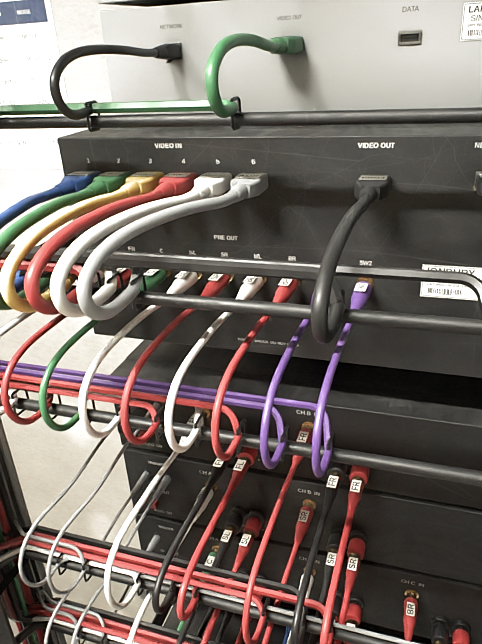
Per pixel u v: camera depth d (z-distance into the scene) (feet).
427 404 1.590
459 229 1.260
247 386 1.723
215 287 1.392
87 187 1.338
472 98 1.402
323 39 1.450
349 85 1.477
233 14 1.491
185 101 1.171
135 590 1.425
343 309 0.925
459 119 1.024
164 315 1.614
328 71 1.478
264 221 1.396
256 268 0.970
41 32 2.673
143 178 1.362
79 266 1.090
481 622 1.782
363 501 1.721
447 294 1.330
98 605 4.619
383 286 1.372
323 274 0.796
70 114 1.164
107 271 1.082
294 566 1.938
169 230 1.491
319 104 1.520
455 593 1.764
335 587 1.271
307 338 1.500
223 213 1.421
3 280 0.938
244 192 1.248
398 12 1.373
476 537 1.647
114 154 1.446
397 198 1.273
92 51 1.213
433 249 1.297
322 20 1.432
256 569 1.226
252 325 1.536
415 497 1.679
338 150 1.268
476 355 1.374
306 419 1.656
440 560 1.726
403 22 1.379
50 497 4.200
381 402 1.611
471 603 1.761
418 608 1.841
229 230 1.436
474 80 1.384
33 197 1.232
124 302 1.007
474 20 1.331
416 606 1.770
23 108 1.293
